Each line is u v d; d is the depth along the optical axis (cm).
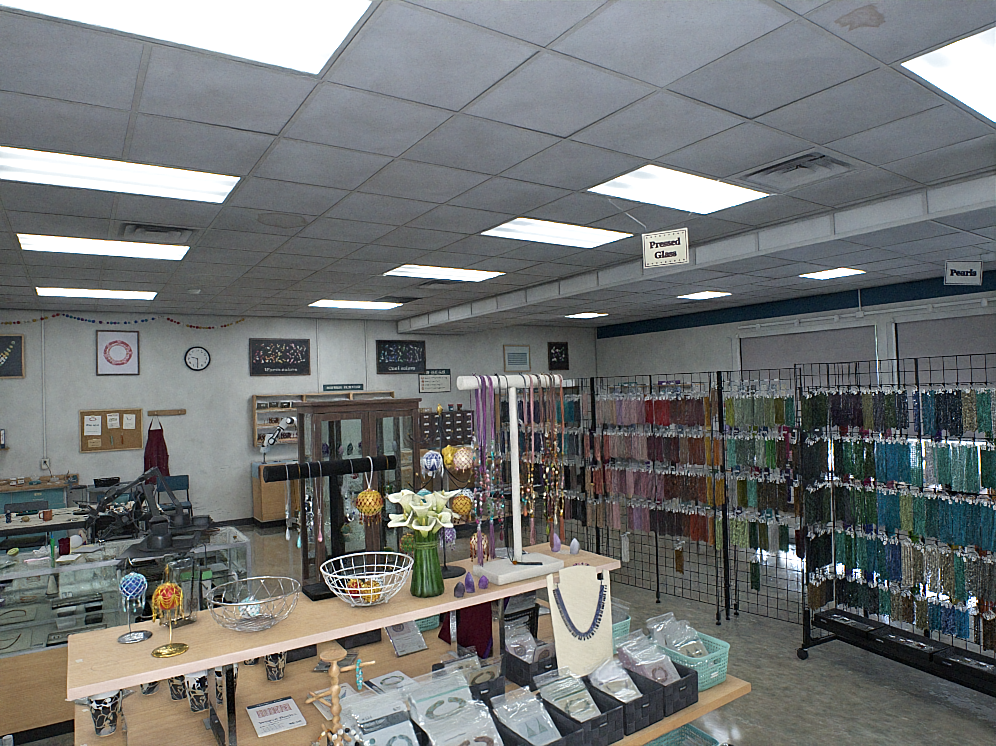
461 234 493.0
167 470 857.3
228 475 904.5
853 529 406.3
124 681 144.6
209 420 893.5
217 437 898.5
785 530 449.4
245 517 914.9
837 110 281.4
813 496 406.4
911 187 400.3
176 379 871.9
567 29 212.6
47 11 188.5
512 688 203.6
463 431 1096.0
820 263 548.2
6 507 640.1
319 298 791.3
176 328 874.4
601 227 485.7
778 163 351.1
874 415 387.8
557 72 242.1
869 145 325.2
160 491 840.3
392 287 728.8
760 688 371.6
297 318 968.9
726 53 230.6
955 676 321.7
